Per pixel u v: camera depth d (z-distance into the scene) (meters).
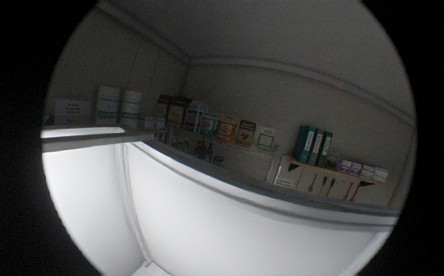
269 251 0.187
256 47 0.861
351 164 0.699
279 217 0.141
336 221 0.114
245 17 0.530
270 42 0.736
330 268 0.128
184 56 1.192
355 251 0.108
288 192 0.162
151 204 0.312
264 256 0.192
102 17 0.282
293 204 0.134
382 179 0.536
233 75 1.202
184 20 0.599
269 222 0.185
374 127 0.723
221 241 0.227
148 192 0.308
